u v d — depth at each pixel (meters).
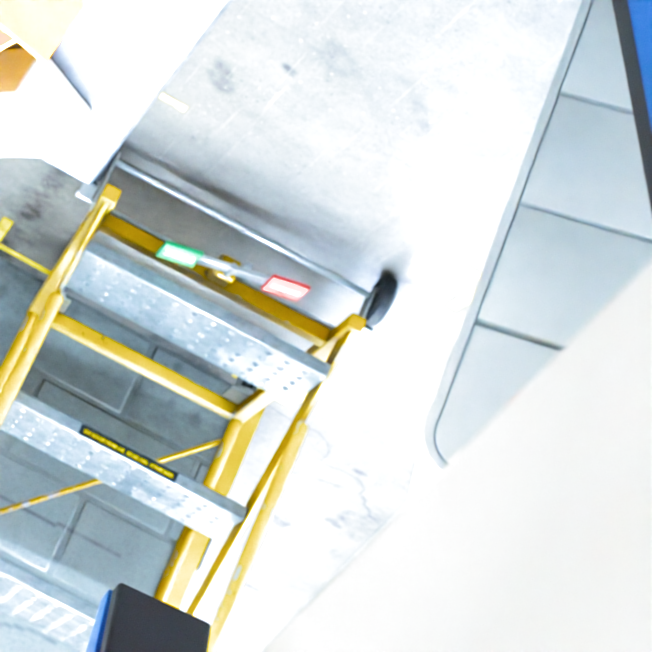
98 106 1.026
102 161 1.087
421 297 2.890
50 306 2.747
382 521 3.940
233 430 3.351
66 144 1.014
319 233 2.851
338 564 4.363
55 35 0.867
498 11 2.128
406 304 2.937
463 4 2.147
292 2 2.307
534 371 1.388
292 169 2.704
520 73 2.220
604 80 1.521
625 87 1.514
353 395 3.378
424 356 3.084
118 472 2.897
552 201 1.466
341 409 3.467
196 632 0.157
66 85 1.010
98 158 1.086
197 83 2.602
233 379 3.581
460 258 2.715
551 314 1.412
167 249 2.708
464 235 2.647
